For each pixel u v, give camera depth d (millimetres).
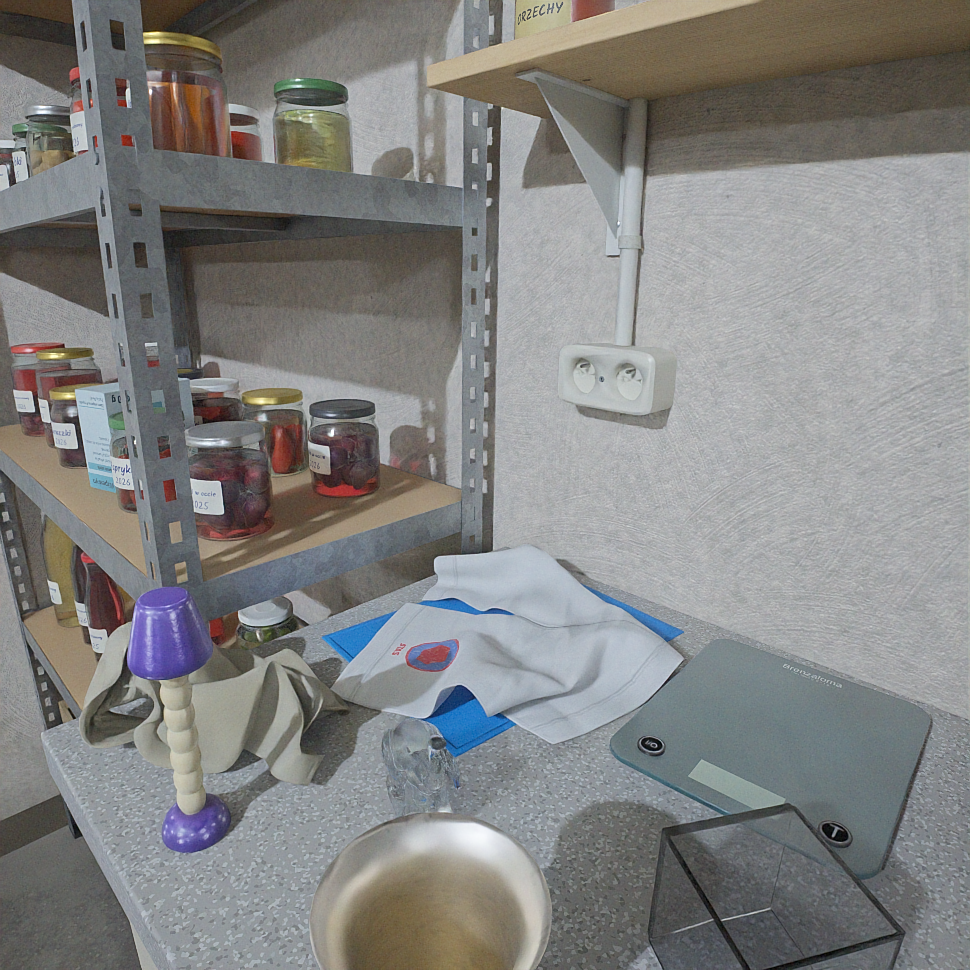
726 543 651
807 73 509
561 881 381
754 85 543
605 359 653
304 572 673
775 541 615
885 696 523
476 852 276
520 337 781
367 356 998
